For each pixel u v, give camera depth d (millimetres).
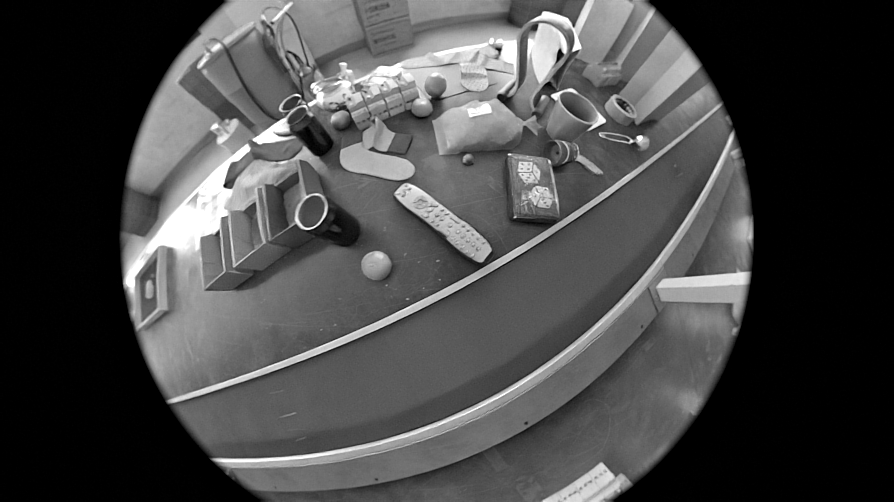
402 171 374
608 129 405
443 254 334
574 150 329
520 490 204
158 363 260
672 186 357
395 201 362
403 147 388
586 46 447
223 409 246
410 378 282
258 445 228
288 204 350
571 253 325
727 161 377
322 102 384
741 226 310
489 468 226
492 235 340
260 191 312
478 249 298
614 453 204
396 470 222
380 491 213
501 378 277
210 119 1353
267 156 404
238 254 285
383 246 341
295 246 337
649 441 196
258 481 188
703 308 265
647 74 301
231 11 627
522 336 294
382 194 367
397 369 287
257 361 286
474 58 468
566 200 352
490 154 383
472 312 308
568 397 247
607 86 463
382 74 441
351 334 298
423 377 282
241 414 248
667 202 345
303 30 1234
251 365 283
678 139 401
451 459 228
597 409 242
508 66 470
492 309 308
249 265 291
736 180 364
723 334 233
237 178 405
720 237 308
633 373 253
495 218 347
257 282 330
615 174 367
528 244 327
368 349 296
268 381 275
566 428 239
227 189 398
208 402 247
